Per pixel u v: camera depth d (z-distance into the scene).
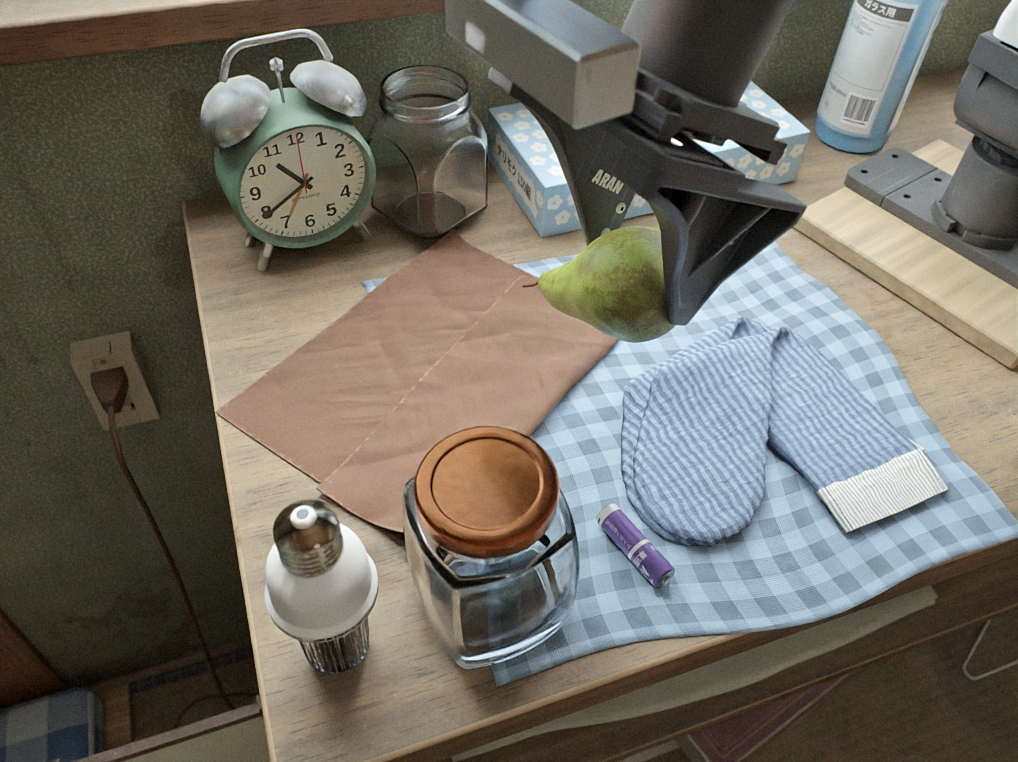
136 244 0.682
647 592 0.431
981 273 0.593
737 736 0.985
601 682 0.400
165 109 0.612
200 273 0.591
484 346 0.546
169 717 1.103
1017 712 1.142
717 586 0.435
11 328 0.697
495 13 0.290
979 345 0.559
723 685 0.927
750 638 0.427
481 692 0.394
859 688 1.158
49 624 1.001
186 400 0.821
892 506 0.465
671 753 1.091
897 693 1.155
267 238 0.567
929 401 0.528
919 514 0.469
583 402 0.519
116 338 0.731
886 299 0.594
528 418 0.493
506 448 0.361
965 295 0.577
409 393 0.516
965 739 1.115
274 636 0.410
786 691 0.928
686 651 0.412
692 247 0.362
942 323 0.575
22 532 0.874
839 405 0.511
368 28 0.621
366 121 0.674
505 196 0.665
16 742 0.985
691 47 0.315
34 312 0.694
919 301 0.583
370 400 0.513
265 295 0.577
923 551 0.452
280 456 0.482
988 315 0.563
